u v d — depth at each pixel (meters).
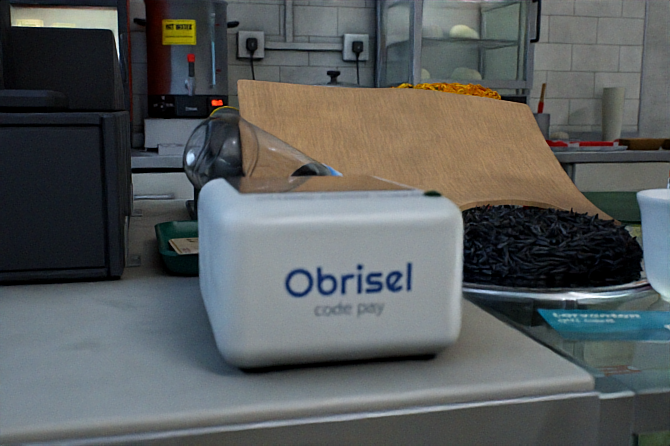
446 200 0.318
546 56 2.769
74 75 0.560
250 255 0.293
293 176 0.405
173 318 0.392
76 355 0.333
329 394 0.289
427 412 0.291
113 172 0.461
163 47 2.197
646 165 2.350
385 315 0.310
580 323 0.384
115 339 0.356
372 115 0.698
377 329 0.310
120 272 0.472
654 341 0.356
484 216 0.535
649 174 2.358
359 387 0.296
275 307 0.298
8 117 0.443
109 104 0.569
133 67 2.427
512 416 0.301
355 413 0.286
